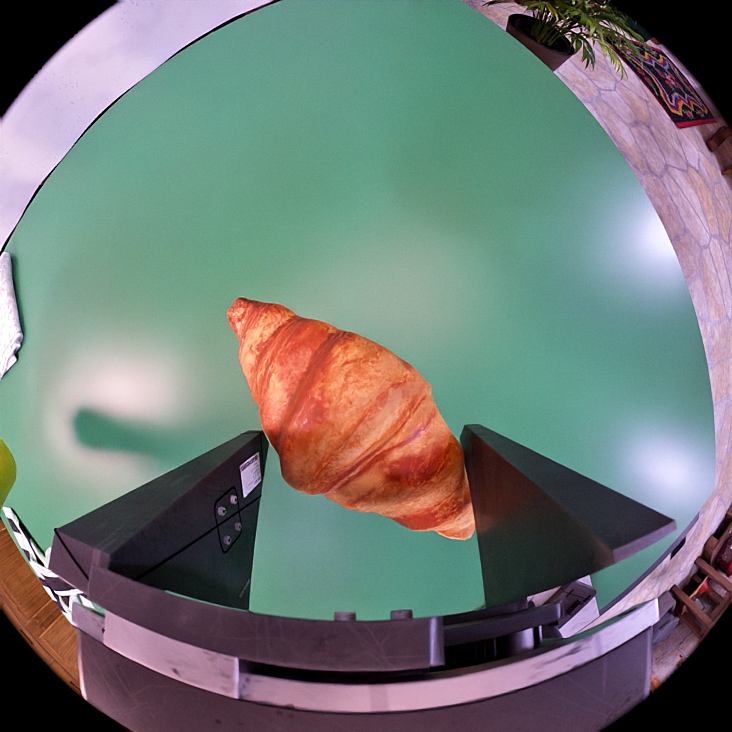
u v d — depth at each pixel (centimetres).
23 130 13.9
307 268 26.9
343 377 10.4
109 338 27.8
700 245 89.9
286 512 28.9
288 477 11.3
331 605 30.0
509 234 26.3
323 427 10.1
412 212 26.3
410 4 23.1
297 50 24.5
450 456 11.4
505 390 27.5
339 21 23.8
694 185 86.2
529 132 25.1
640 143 86.6
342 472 10.7
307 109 25.4
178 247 26.9
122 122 25.3
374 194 26.2
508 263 26.5
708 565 89.8
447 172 25.9
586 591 26.9
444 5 22.9
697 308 93.1
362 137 25.7
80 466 29.5
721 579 66.8
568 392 27.4
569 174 25.4
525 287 26.7
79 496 29.9
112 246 26.9
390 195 26.2
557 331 26.9
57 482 30.0
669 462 27.9
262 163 26.1
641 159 87.7
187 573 5.9
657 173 87.8
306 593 29.9
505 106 24.8
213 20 22.0
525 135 25.1
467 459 12.4
